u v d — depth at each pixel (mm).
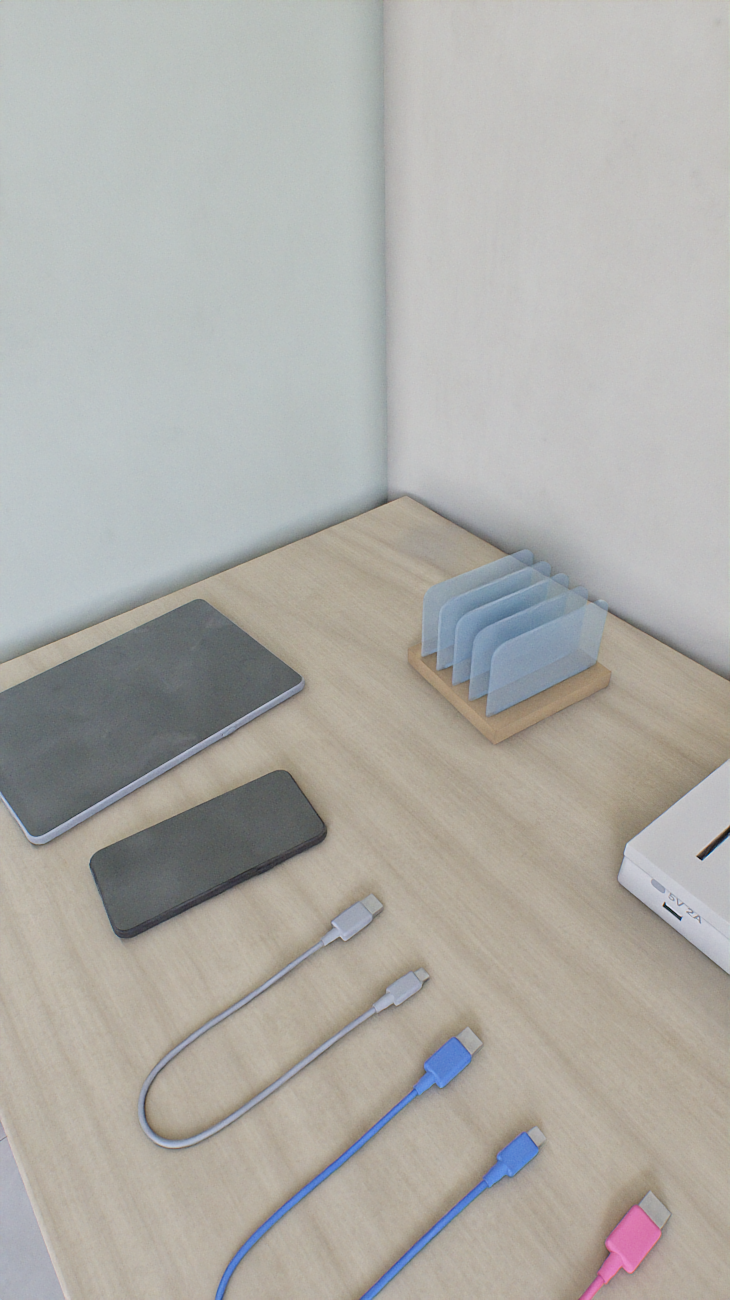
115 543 765
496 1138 390
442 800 555
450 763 582
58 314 626
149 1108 405
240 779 575
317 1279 349
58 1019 442
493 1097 404
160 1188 377
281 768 583
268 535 882
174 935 480
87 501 724
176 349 703
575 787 561
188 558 829
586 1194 371
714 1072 411
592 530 723
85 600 777
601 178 571
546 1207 367
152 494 763
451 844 526
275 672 653
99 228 613
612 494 686
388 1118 393
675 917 464
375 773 576
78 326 640
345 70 670
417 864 514
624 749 588
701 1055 418
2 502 675
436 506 899
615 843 523
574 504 727
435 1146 388
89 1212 371
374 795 560
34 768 576
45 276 607
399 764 583
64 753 587
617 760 580
